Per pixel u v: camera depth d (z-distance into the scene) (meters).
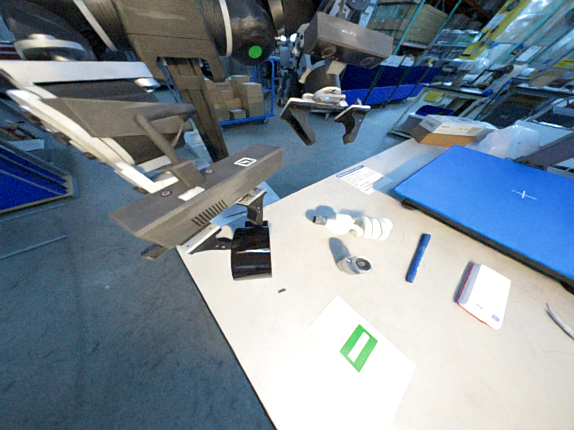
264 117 2.552
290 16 0.273
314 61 0.235
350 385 0.168
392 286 0.242
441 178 0.377
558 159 0.429
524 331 0.212
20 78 0.065
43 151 1.409
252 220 0.231
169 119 0.096
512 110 2.926
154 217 0.067
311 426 0.148
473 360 0.188
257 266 0.175
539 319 0.223
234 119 2.311
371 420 0.153
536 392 0.173
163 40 0.238
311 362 0.178
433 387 0.171
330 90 0.229
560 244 0.258
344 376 0.172
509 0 3.350
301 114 0.226
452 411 0.160
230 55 0.311
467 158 0.465
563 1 4.415
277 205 0.347
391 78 3.539
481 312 0.215
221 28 0.258
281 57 2.795
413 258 0.278
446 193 0.336
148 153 0.103
